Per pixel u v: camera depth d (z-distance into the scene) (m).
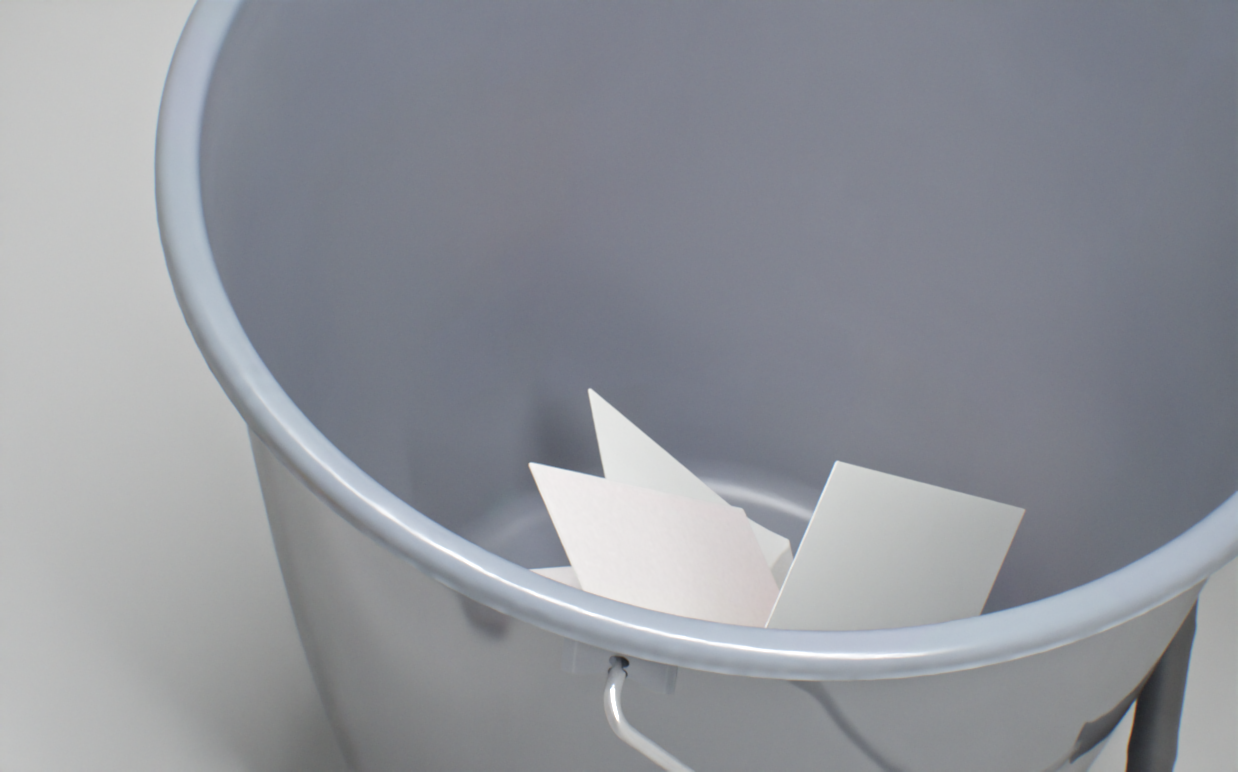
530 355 1.152
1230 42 0.989
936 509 1.056
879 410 1.165
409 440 1.133
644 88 1.095
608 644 0.838
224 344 0.878
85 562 1.171
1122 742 1.155
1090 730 0.958
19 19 1.315
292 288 1.032
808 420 1.179
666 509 1.100
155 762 1.126
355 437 1.103
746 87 1.098
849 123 1.101
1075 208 1.071
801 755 0.895
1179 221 1.031
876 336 1.149
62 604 1.160
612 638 0.836
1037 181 1.077
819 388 1.170
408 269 1.093
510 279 1.127
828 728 0.883
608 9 1.070
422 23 1.036
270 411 0.866
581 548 1.032
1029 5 1.043
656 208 1.129
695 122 1.107
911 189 1.108
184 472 1.195
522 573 0.842
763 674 0.837
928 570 1.068
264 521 1.185
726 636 0.835
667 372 1.173
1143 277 1.054
